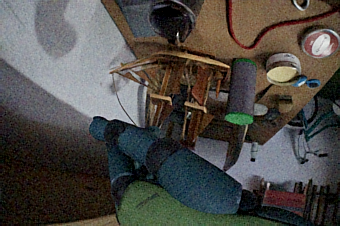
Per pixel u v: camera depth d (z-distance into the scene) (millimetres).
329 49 284
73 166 369
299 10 250
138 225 71
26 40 219
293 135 1635
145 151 92
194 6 216
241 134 509
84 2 314
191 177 73
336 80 1347
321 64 346
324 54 302
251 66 416
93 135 115
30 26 218
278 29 309
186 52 445
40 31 240
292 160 1549
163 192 76
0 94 194
